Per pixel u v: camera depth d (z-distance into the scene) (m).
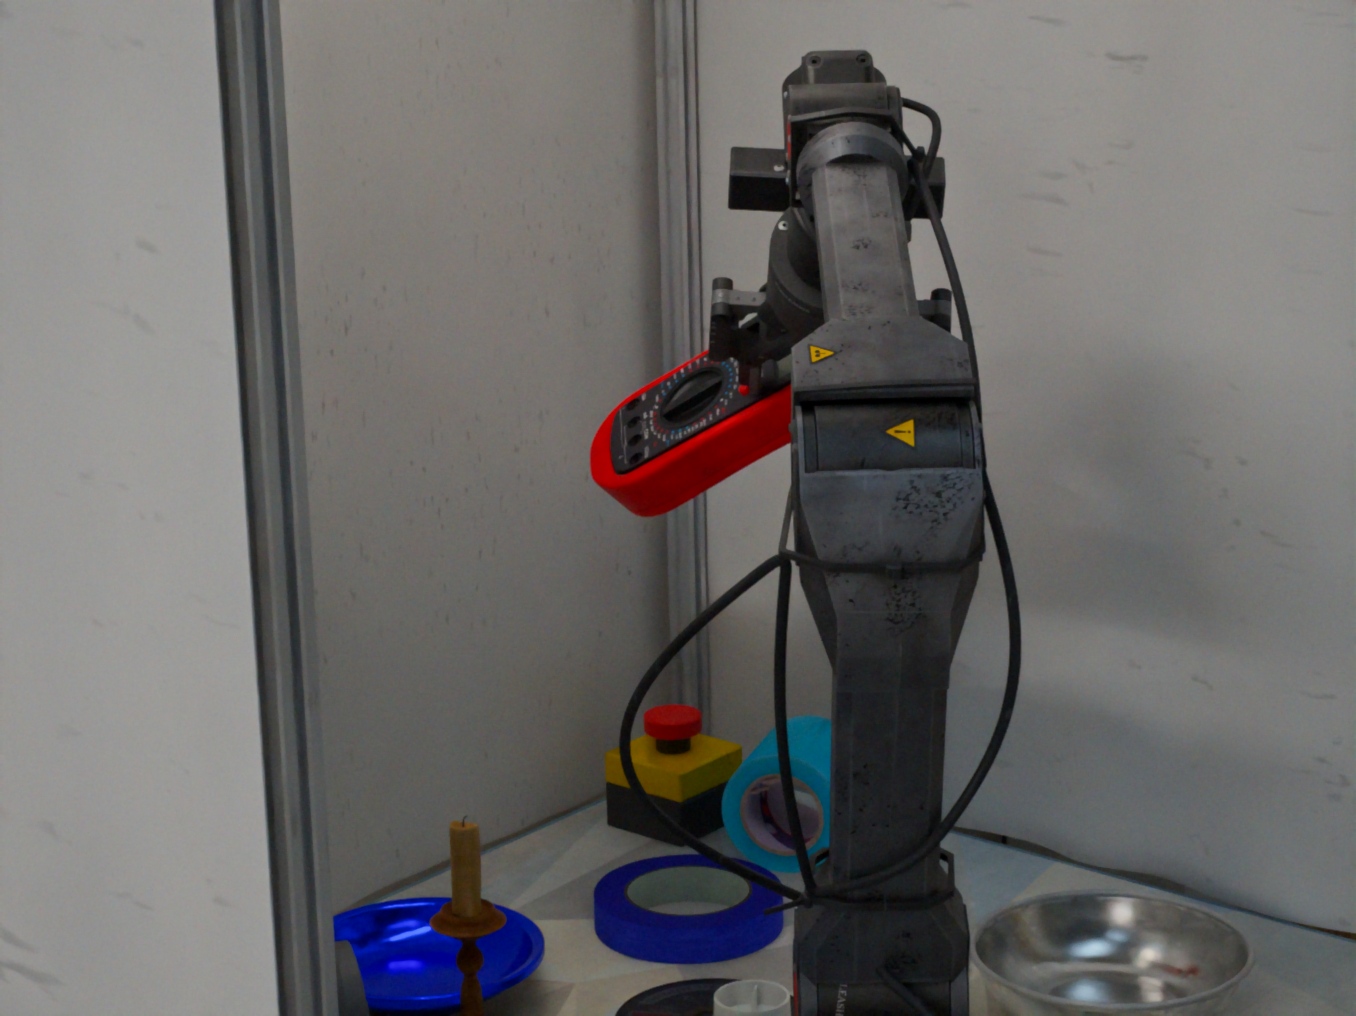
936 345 1.417
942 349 1.414
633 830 2.127
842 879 1.460
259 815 1.091
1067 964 1.851
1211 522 1.941
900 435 1.374
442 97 1.970
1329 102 1.816
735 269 2.137
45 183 1.095
